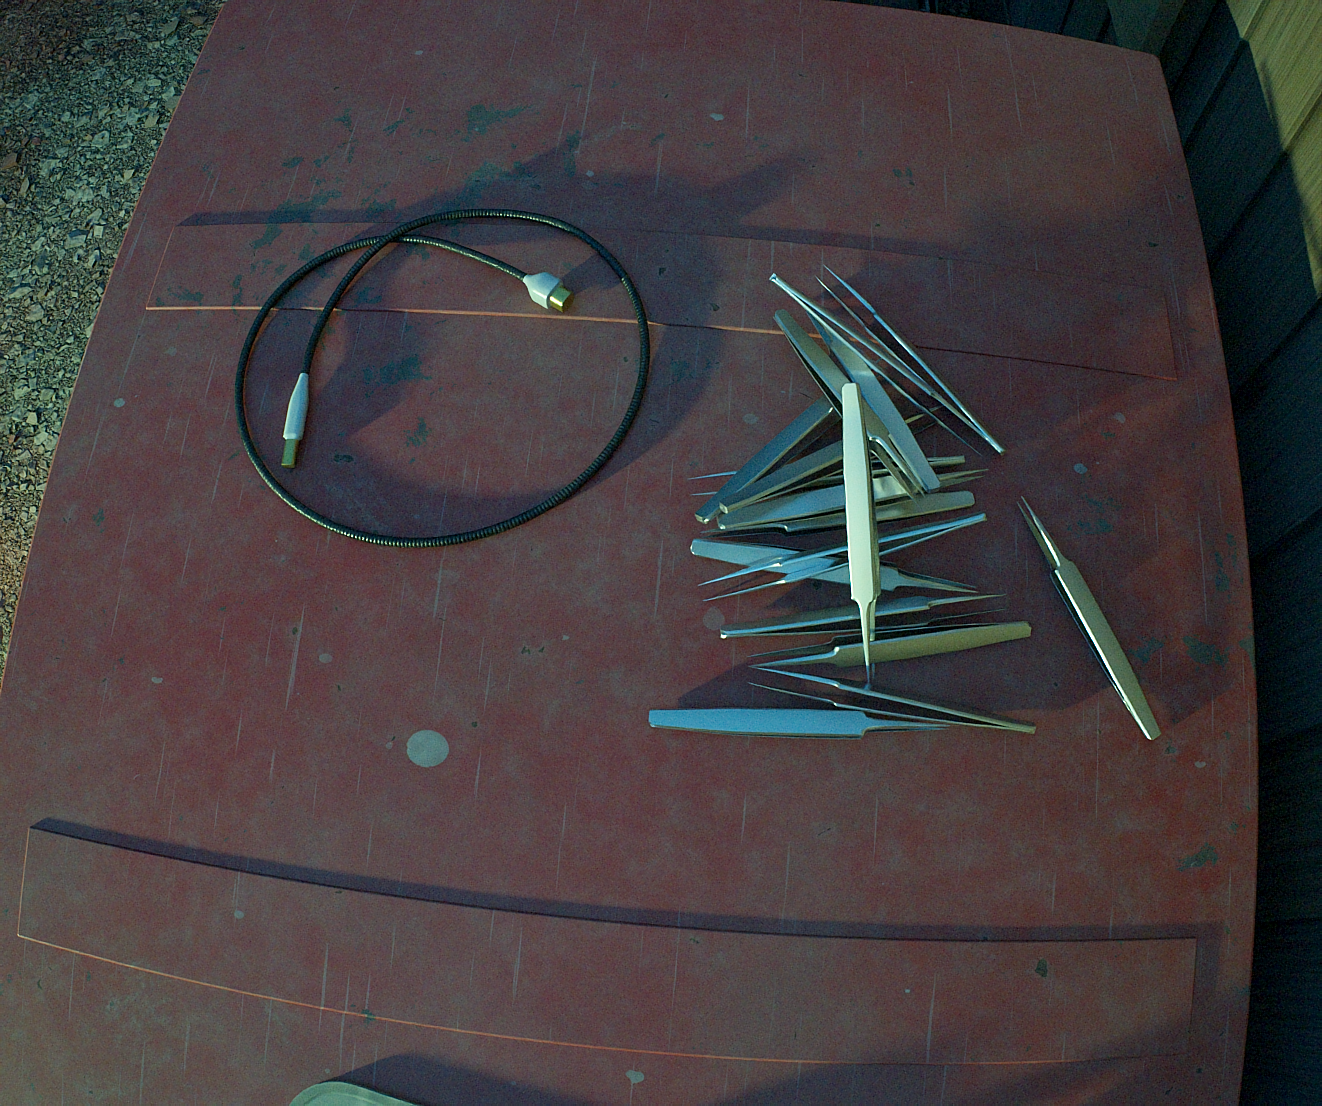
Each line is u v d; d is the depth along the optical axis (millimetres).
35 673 435
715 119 519
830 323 455
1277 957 487
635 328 481
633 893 407
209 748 425
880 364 474
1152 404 468
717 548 442
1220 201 619
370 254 487
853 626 431
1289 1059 444
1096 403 468
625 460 461
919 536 422
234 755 424
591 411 469
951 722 416
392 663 436
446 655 436
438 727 427
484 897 406
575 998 393
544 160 512
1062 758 419
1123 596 440
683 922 403
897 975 393
